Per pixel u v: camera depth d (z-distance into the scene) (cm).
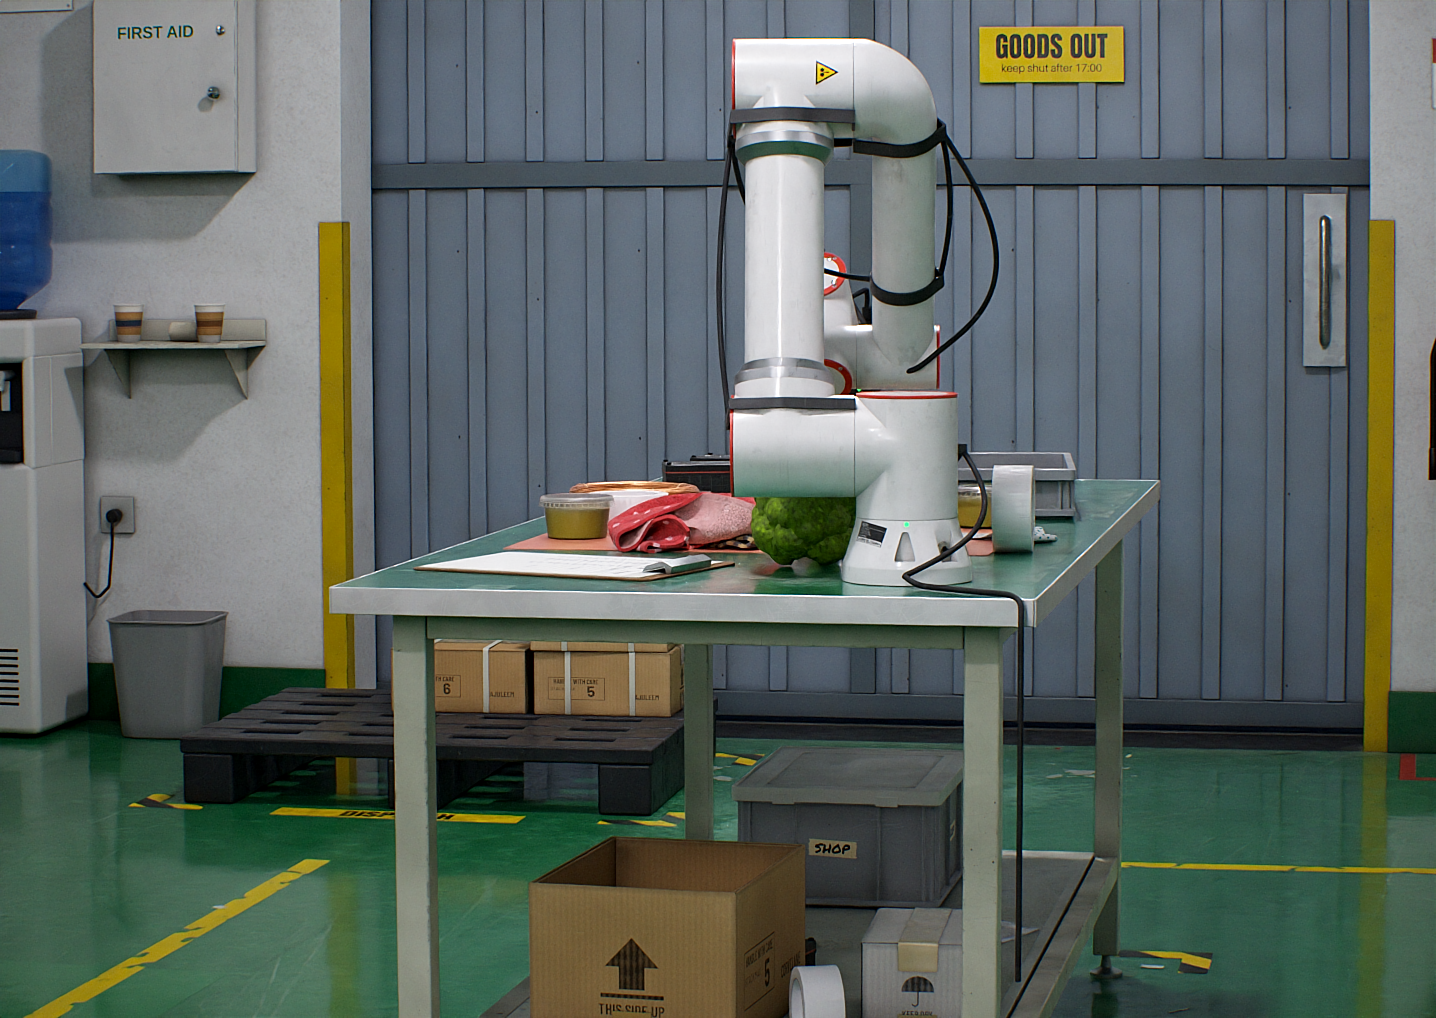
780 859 435.2
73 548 829.1
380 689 793.0
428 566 413.2
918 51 818.8
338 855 660.3
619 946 417.0
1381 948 567.0
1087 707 821.3
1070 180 812.4
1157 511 814.9
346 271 824.9
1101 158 812.0
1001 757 389.9
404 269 848.8
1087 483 546.9
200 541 835.1
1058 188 814.6
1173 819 695.4
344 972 555.4
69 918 597.9
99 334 836.3
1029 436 819.7
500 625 398.2
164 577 837.7
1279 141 802.1
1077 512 491.3
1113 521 476.4
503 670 752.3
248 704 834.6
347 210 826.1
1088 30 809.0
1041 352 818.5
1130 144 810.3
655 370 836.9
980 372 821.9
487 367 846.4
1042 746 795.4
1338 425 804.5
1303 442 807.5
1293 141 802.5
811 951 460.0
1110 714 545.2
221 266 828.6
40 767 767.8
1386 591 777.8
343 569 827.8
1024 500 426.7
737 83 400.7
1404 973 547.3
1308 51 800.0
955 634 387.5
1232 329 808.9
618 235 837.2
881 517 393.6
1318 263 801.7
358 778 753.5
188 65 810.7
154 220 831.2
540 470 844.7
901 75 401.8
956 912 441.7
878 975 423.7
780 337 396.2
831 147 402.9
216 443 832.3
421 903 402.6
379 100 846.7
